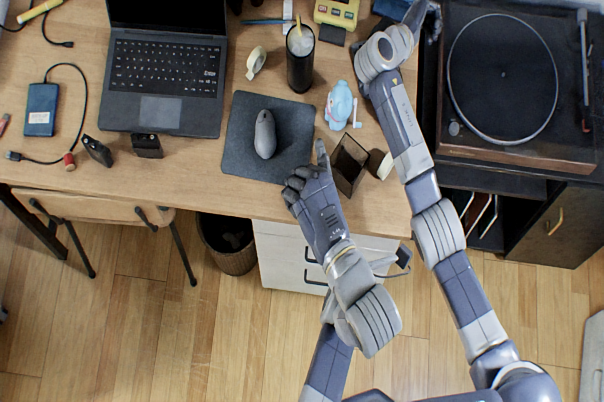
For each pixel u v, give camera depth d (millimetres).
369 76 1268
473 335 1148
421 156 1237
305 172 1005
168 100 1607
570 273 2270
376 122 1609
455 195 2134
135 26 1646
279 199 1550
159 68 1632
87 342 2188
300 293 2241
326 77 1643
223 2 1583
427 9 1391
